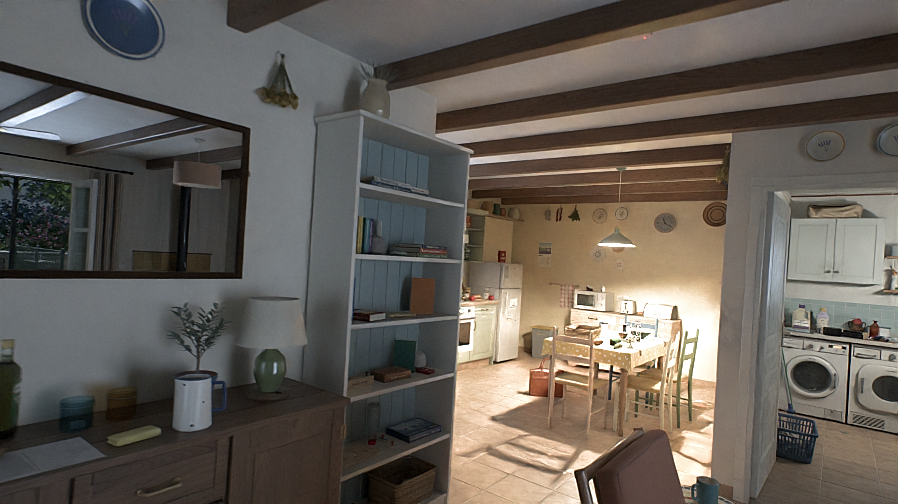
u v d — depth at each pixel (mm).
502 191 7072
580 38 2006
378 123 2377
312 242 2445
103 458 1410
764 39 2167
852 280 5432
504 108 3192
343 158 2324
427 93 3103
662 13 1814
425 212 3112
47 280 1663
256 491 1793
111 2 1758
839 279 5497
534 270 8118
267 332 1947
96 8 1722
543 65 2570
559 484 3356
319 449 2005
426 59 2505
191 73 1986
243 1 2010
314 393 2142
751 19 2005
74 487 1362
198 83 2009
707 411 5366
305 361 2445
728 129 3147
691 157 4038
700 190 5508
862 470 4013
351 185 2283
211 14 2037
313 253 2437
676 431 4627
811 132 3136
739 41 2195
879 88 2652
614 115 3342
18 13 1580
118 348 1834
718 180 3628
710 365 6512
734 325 3348
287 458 1888
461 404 5022
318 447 2000
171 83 1930
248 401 1980
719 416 3386
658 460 1612
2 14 1551
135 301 1869
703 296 6588
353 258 2272
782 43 2196
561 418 4778
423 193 2766
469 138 4216
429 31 2263
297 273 2418
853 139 3013
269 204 2281
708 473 3717
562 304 7706
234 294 2171
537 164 4887
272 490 1845
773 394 3804
